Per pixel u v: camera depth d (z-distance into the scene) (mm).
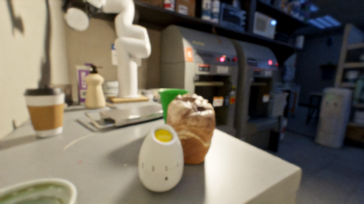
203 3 1659
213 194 192
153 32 1763
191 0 1618
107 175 220
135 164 250
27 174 216
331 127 2418
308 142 2644
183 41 1349
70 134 359
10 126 370
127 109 525
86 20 518
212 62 1489
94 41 1479
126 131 391
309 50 6128
